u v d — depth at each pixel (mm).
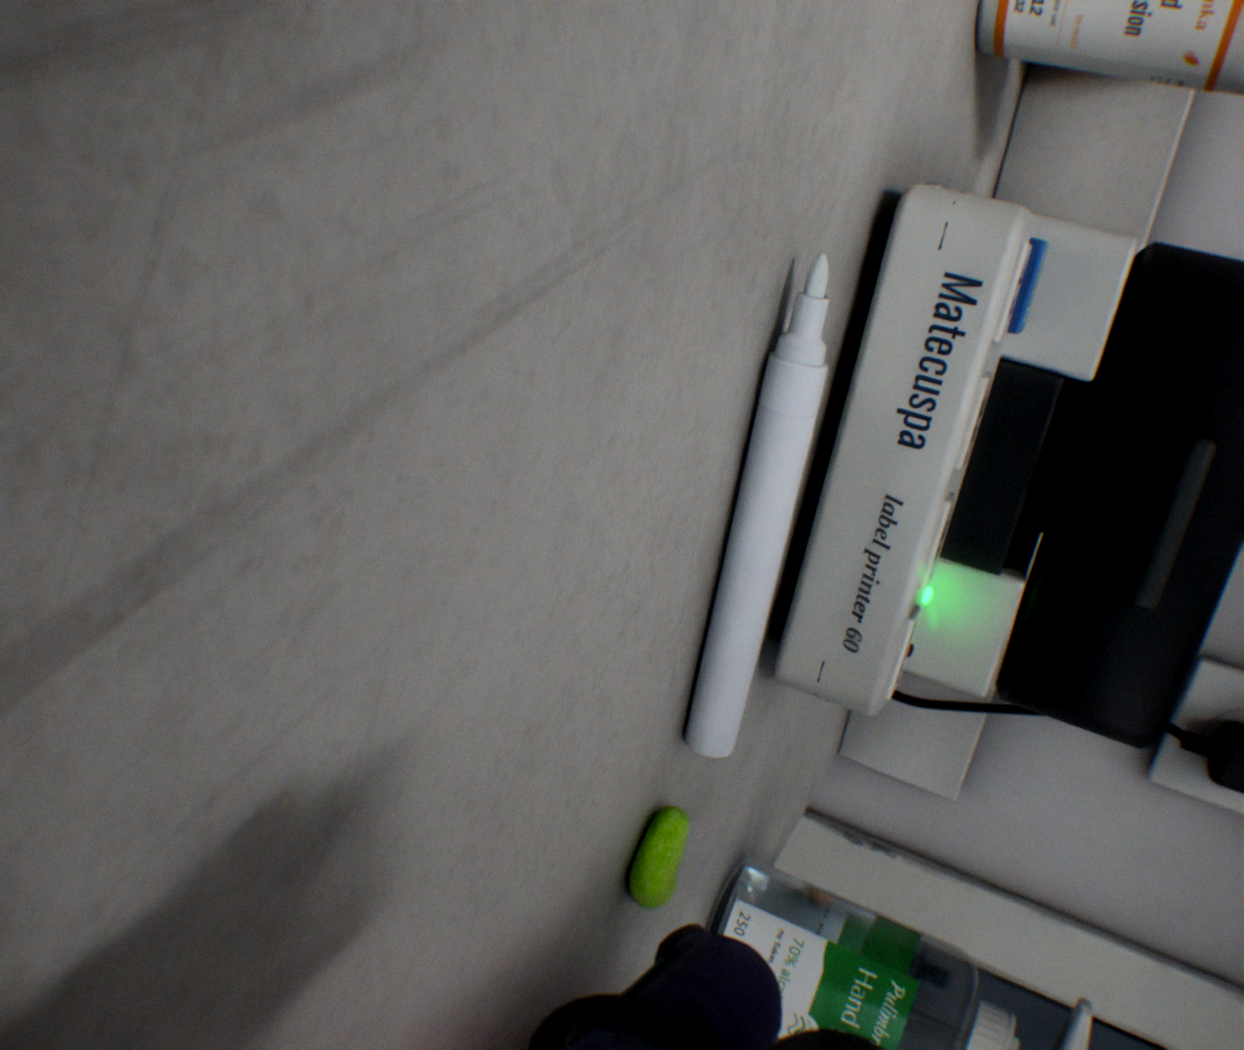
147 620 100
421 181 117
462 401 140
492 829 195
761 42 195
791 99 219
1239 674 572
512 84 127
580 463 180
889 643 340
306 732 130
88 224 81
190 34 84
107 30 77
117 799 104
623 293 174
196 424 98
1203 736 575
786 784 526
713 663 285
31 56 73
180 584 103
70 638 92
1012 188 543
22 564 85
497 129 127
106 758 101
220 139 90
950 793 664
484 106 123
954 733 651
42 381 82
